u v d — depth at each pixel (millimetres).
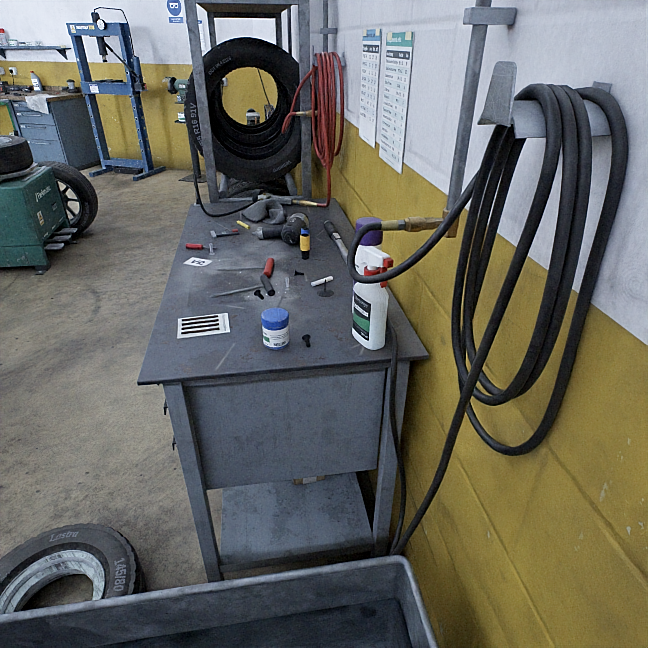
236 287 1289
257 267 1376
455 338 708
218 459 1180
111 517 1661
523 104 461
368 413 1179
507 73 446
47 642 881
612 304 489
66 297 3071
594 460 535
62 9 5522
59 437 1993
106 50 5211
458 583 980
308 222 1621
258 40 2052
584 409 545
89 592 1436
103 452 1922
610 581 524
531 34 589
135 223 4306
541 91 452
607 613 533
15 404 2172
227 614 929
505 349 713
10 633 848
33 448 1939
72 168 3792
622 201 465
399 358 1008
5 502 1713
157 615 892
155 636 929
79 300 3036
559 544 615
